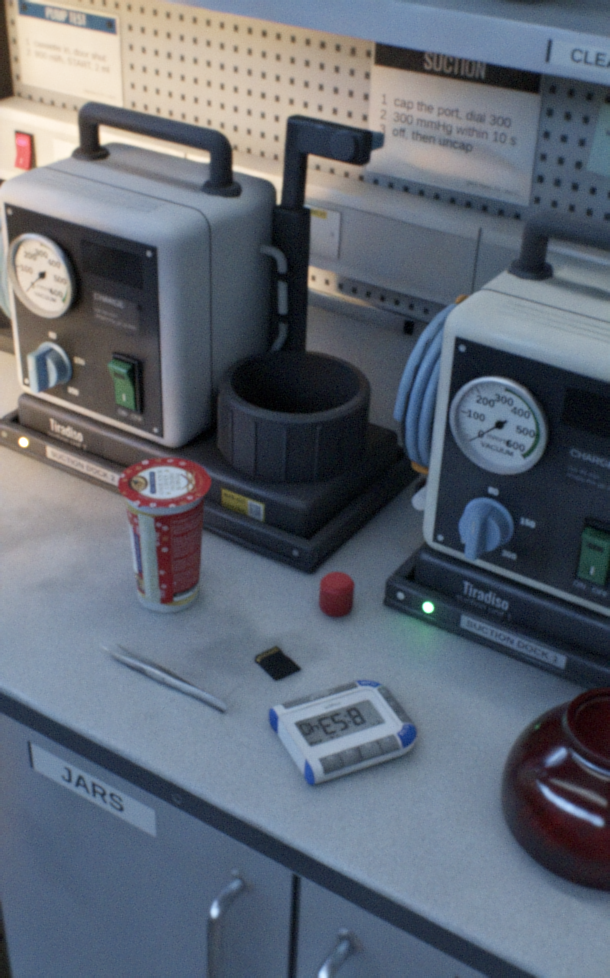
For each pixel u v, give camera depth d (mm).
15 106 1603
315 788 829
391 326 1558
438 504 937
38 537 1059
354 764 831
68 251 1031
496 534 897
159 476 945
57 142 1568
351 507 1069
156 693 901
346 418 1032
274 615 982
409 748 851
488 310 858
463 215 1329
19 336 1114
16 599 987
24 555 1036
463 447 885
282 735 861
